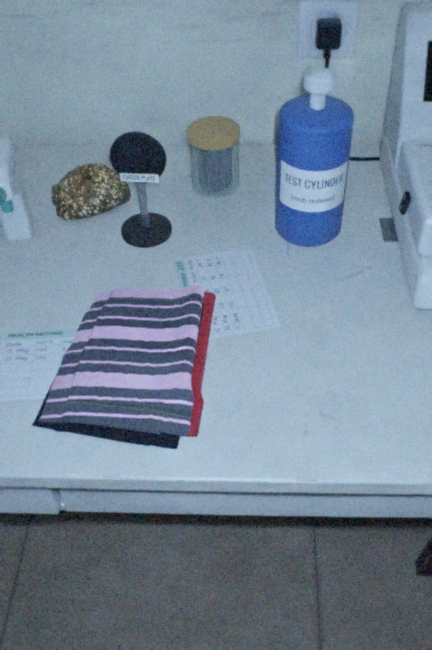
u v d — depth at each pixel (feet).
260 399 2.458
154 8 3.206
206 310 2.706
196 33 3.286
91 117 3.623
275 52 3.341
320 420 2.389
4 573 4.554
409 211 2.772
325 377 2.522
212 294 2.773
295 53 3.341
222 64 3.394
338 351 2.609
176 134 3.680
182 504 2.584
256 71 3.414
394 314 2.739
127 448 2.325
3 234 3.149
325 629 4.260
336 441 2.327
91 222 3.196
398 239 2.977
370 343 2.634
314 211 2.887
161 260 2.997
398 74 2.977
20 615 4.355
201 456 2.297
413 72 2.880
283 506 2.571
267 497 2.529
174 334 2.580
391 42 3.283
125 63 3.405
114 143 2.812
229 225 3.157
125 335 2.589
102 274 2.941
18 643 4.232
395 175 3.084
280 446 2.318
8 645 4.223
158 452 2.311
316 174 2.759
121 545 4.684
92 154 3.603
